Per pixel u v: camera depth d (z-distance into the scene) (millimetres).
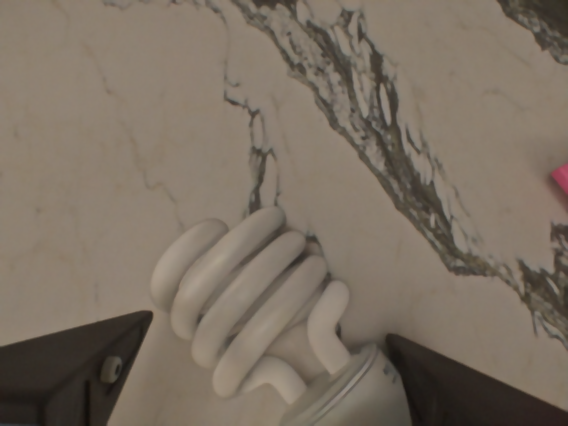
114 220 169
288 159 176
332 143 178
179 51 196
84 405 82
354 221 166
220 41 197
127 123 184
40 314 157
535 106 181
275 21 200
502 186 169
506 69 188
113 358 89
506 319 153
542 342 150
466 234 163
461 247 162
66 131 183
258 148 178
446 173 172
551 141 175
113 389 96
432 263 160
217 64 193
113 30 200
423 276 158
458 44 193
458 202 168
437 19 198
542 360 148
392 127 180
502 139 176
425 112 182
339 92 186
